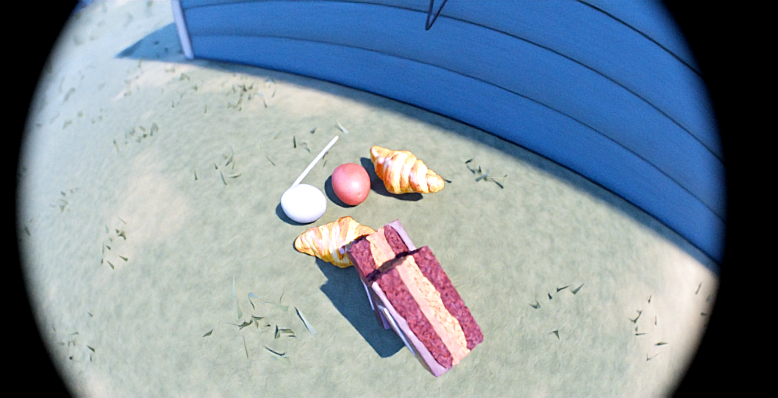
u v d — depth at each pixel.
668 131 0.362
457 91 0.625
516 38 0.464
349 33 0.645
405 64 0.644
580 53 0.400
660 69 0.303
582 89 0.449
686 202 0.405
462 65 0.568
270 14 0.703
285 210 0.444
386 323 0.340
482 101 0.608
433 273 0.277
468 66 0.562
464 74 0.589
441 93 0.650
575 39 0.389
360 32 0.630
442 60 0.584
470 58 0.547
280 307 0.385
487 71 0.547
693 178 0.361
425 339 0.259
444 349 0.260
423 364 0.267
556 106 0.508
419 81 0.657
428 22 0.492
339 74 0.758
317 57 0.752
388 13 0.563
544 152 0.599
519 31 0.445
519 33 0.448
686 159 0.357
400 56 0.637
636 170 0.471
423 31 0.557
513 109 0.578
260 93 0.753
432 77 0.633
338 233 0.404
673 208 0.441
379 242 0.323
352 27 0.630
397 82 0.690
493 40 0.493
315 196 0.450
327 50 0.720
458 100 0.639
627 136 0.440
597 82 0.419
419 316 0.264
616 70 0.372
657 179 0.441
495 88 0.570
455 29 0.518
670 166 0.396
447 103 0.660
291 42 0.754
